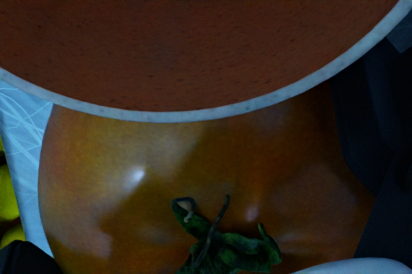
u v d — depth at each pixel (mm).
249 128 151
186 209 160
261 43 136
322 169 154
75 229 167
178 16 152
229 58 135
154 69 135
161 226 161
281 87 120
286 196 155
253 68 129
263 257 159
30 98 218
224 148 152
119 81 130
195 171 153
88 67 132
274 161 152
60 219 170
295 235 159
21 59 126
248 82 126
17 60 126
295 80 119
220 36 143
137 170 157
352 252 166
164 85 130
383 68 143
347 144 127
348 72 136
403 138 129
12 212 1052
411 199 113
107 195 160
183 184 156
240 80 127
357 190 157
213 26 147
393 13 113
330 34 124
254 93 122
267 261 159
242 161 153
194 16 152
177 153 153
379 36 114
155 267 166
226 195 151
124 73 133
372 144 121
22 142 225
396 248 109
